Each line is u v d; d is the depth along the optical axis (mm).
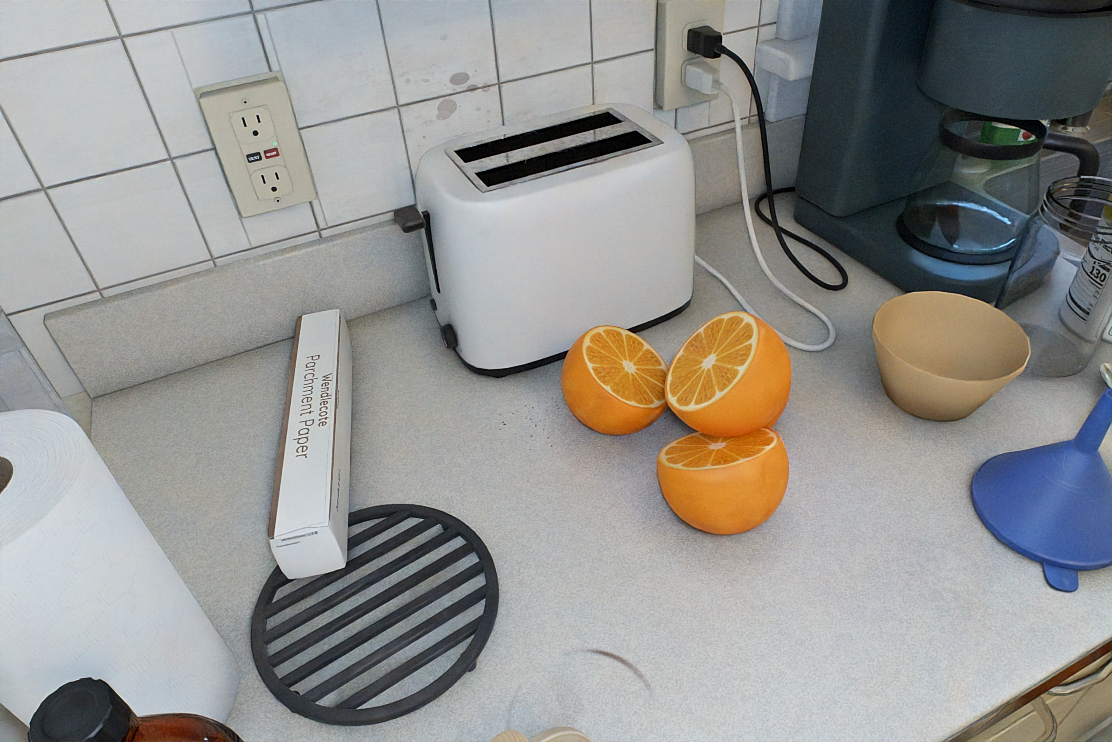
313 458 598
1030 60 641
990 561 560
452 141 735
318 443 612
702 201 962
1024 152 726
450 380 756
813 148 869
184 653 454
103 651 398
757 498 536
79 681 302
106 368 755
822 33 797
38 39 589
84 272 707
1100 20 615
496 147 735
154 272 736
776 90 915
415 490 649
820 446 658
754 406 545
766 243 913
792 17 859
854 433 667
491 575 558
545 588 567
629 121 743
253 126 676
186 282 740
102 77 623
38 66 600
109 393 773
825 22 788
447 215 653
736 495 533
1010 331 666
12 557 340
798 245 905
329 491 567
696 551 584
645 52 825
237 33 647
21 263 679
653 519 610
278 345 818
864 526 591
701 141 910
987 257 794
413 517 612
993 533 577
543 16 753
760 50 877
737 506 536
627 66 824
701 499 540
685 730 481
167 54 634
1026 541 558
